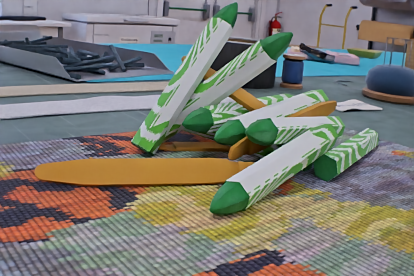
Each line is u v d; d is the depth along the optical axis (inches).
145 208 9.47
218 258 7.78
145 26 174.76
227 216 9.40
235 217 9.38
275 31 239.42
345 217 9.70
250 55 12.21
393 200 10.79
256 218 9.40
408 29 173.43
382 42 182.84
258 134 10.78
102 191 10.12
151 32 176.59
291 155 10.76
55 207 9.13
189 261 7.61
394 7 177.87
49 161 11.64
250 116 11.86
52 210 8.99
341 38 214.63
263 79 25.29
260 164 10.24
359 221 9.54
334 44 218.18
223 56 24.89
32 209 8.94
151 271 7.23
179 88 12.70
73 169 10.23
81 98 19.65
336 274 7.48
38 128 14.81
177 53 39.30
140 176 10.53
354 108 21.46
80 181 10.15
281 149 10.97
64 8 182.72
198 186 10.85
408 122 20.15
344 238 8.76
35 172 9.99
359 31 191.09
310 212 9.85
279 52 12.07
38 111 16.59
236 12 13.26
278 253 8.07
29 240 7.78
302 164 11.04
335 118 13.95
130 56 30.12
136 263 7.42
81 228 8.40
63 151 12.48
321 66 38.83
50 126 15.14
